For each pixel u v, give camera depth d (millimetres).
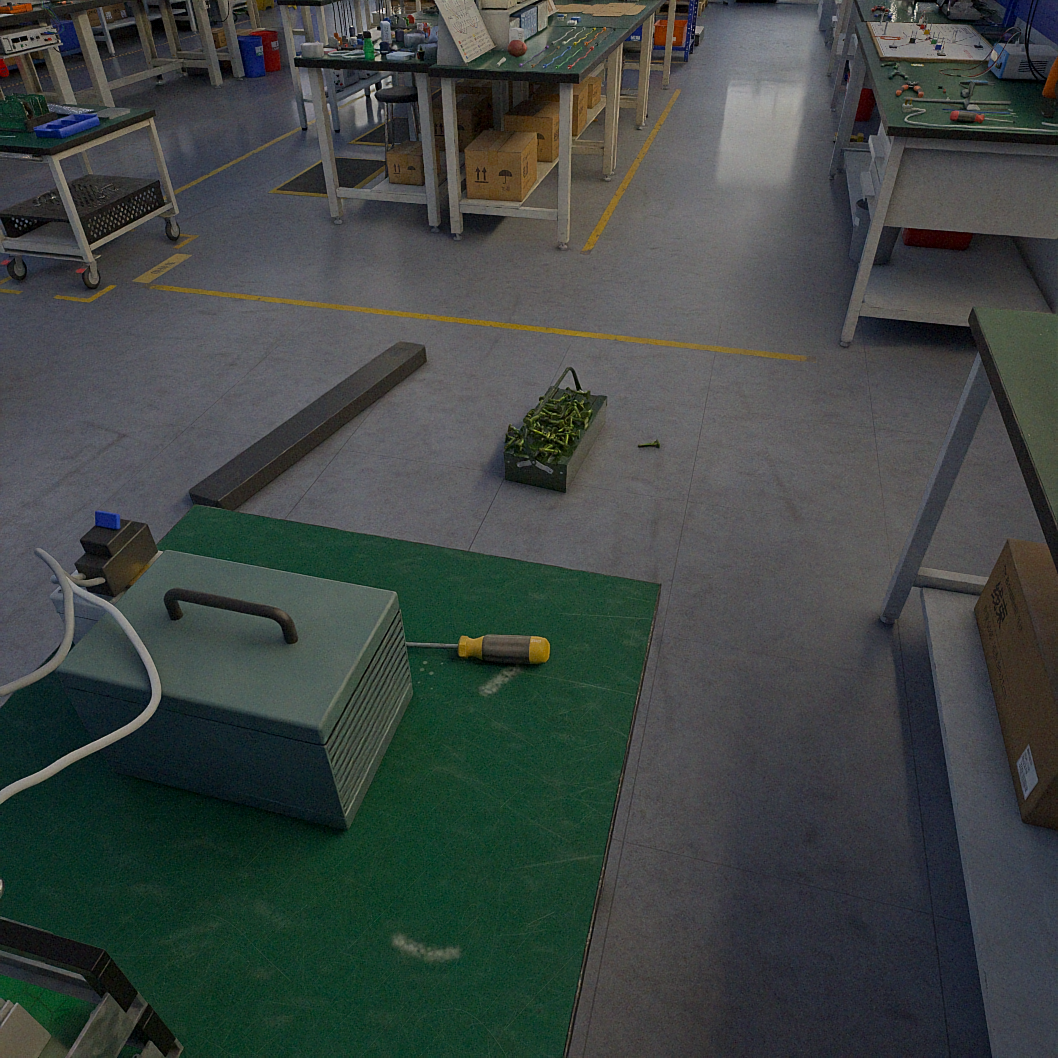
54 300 3559
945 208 2825
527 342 3216
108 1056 535
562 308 3463
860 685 1858
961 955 1396
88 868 741
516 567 1057
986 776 1509
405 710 878
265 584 793
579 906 711
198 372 3039
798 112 6212
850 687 1853
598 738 848
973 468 2525
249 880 731
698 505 2386
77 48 7961
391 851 752
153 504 2406
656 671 1894
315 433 2609
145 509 2387
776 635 1980
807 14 10357
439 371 3034
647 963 1389
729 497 2416
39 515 2368
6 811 786
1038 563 1650
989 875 1361
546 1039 630
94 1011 517
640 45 5845
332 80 5610
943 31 4061
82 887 727
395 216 4398
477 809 785
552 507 2383
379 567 1059
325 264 3866
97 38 8235
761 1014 1326
